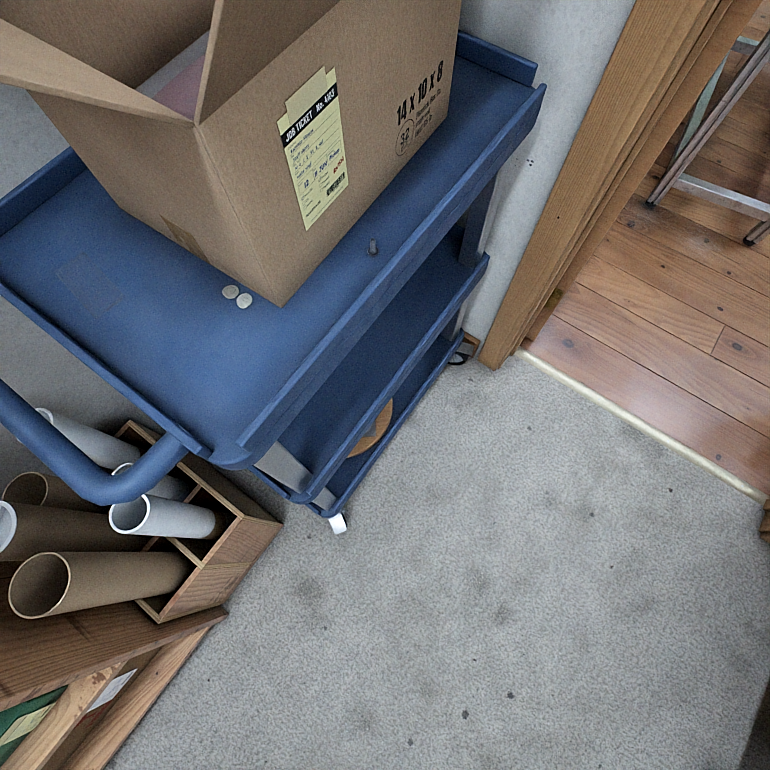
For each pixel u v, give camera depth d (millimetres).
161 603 858
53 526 641
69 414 844
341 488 1059
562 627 1096
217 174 303
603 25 520
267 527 1065
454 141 553
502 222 865
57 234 507
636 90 538
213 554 849
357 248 495
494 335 1185
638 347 1376
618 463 1244
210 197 341
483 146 550
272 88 299
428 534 1180
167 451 385
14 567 680
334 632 1098
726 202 1430
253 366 443
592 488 1220
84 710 671
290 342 452
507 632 1094
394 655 1078
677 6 457
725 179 1622
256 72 278
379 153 470
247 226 351
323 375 456
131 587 686
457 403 1315
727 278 1465
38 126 549
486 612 1111
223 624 1107
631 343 1382
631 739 1012
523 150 714
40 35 372
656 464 1242
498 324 1131
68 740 857
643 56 507
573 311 1426
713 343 1378
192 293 475
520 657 1074
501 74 595
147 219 489
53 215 517
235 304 470
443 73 498
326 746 1014
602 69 556
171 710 1042
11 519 589
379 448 1066
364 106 401
